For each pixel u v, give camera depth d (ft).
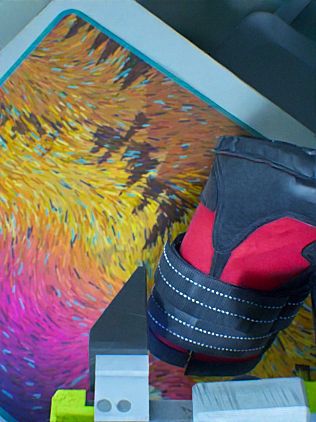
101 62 2.047
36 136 1.984
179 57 2.068
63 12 2.091
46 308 1.853
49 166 1.960
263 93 3.229
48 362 1.816
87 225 1.915
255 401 0.803
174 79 2.034
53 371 1.810
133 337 1.120
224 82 2.047
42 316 1.847
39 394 1.794
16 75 2.035
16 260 1.888
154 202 1.933
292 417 0.792
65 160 1.965
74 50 2.057
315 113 3.203
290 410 0.790
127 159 1.967
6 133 1.986
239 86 2.044
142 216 1.922
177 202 1.934
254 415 0.792
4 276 1.876
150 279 1.875
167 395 1.795
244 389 0.820
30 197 1.935
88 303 1.857
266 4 4.250
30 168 1.958
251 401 0.803
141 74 2.038
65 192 1.940
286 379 0.826
